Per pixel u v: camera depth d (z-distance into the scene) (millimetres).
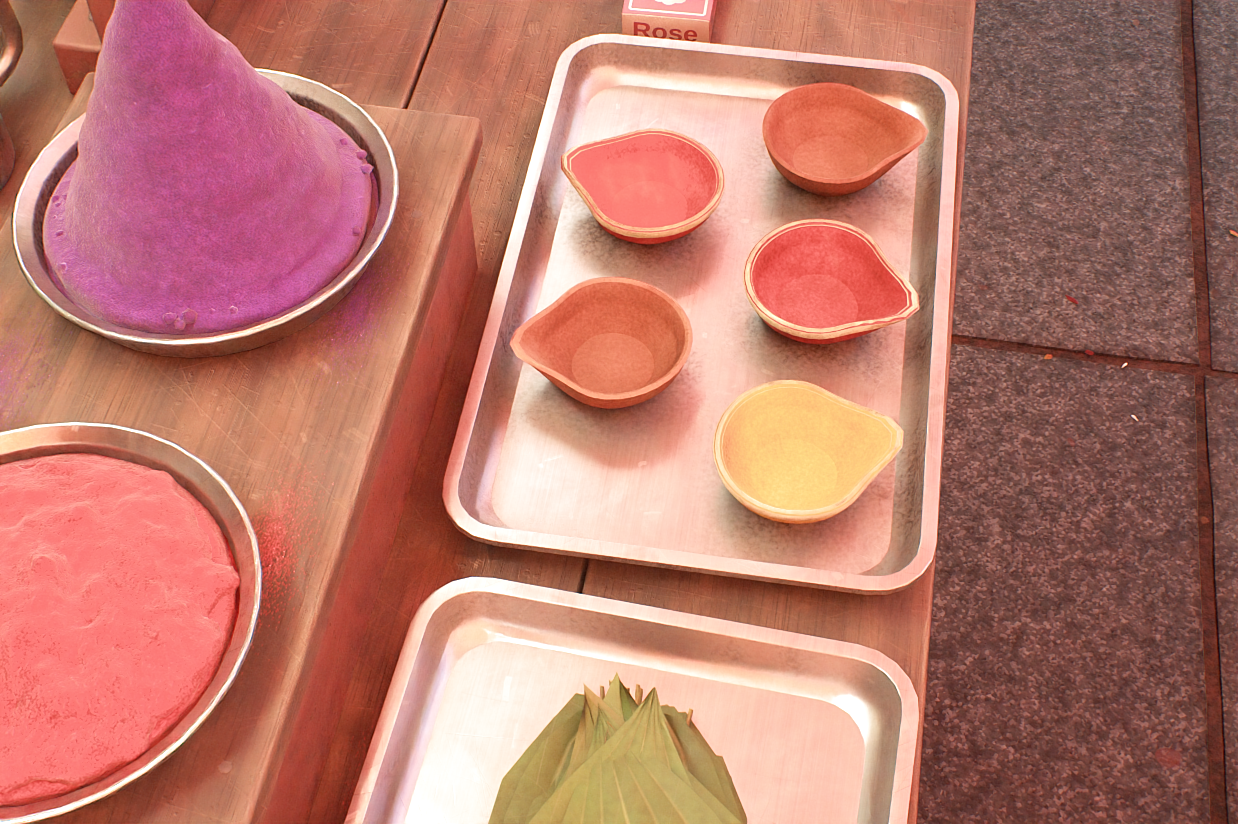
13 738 486
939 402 666
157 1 539
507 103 807
